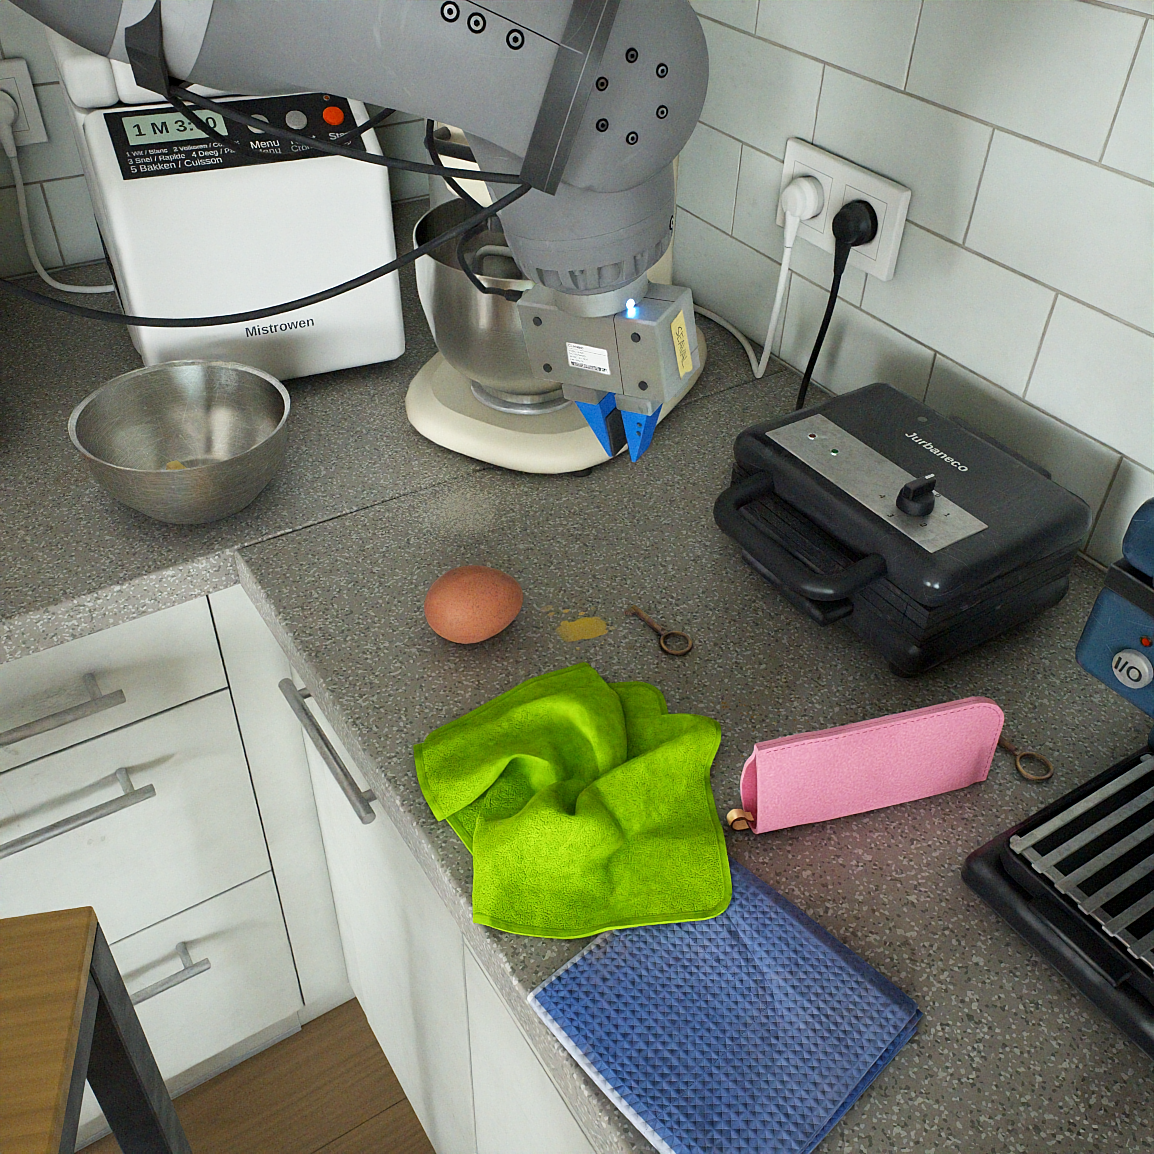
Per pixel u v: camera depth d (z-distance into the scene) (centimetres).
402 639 87.8
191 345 108.2
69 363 119.0
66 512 99.2
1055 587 88.5
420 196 156.4
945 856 73.4
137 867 115.7
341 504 101.2
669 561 96.2
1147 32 79.5
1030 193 91.1
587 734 76.8
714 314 130.3
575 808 74.3
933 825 75.3
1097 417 92.6
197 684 106.8
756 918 67.5
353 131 65.8
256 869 125.9
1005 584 84.1
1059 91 86.2
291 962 138.8
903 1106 60.9
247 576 94.0
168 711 106.8
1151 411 88.4
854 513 83.5
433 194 142.9
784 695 84.2
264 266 107.1
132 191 99.2
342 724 82.0
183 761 111.2
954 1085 61.9
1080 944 63.4
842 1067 60.8
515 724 79.6
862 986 64.5
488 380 102.0
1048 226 90.7
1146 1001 62.3
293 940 137.0
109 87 101.9
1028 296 94.3
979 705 72.6
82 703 96.6
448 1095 114.4
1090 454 94.3
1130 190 84.1
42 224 132.3
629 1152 58.7
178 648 103.3
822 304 115.2
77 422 96.0
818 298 115.4
